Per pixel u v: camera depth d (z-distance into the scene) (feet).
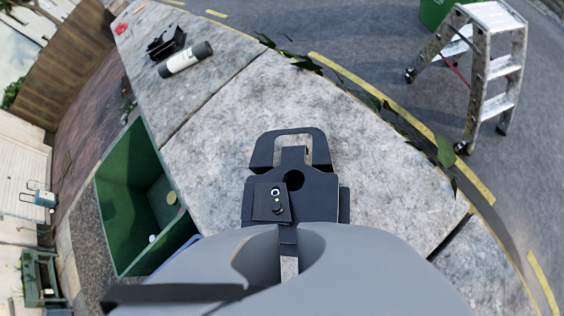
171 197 3.122
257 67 1.674
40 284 7.227
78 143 10.429
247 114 1.571
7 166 9.342
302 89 1.444
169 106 2.006
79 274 7.282
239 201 1.410
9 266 6.090
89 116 10.753
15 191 9.280
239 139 1.536
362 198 1.117
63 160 10.863
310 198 1.054
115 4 9.757
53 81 11.861
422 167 1.017
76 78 13.137
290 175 1.303
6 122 9.654
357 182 1.146
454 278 0.804
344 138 1.241
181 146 1.767
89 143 9.552
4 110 9.618
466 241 0.822
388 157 1.110
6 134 9.807
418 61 3.369
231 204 1.429
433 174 0.982
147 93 2.290
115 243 2.455
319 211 1.020
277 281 0.315
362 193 1.123
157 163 3.582
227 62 1.851
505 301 0.609
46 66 10.608
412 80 3.883
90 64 13.148
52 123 14.123
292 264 1.180
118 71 10.777
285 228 1.065
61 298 7.755
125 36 3.517
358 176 1.152
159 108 2.075
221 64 1.879
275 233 0.308
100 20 11.062
